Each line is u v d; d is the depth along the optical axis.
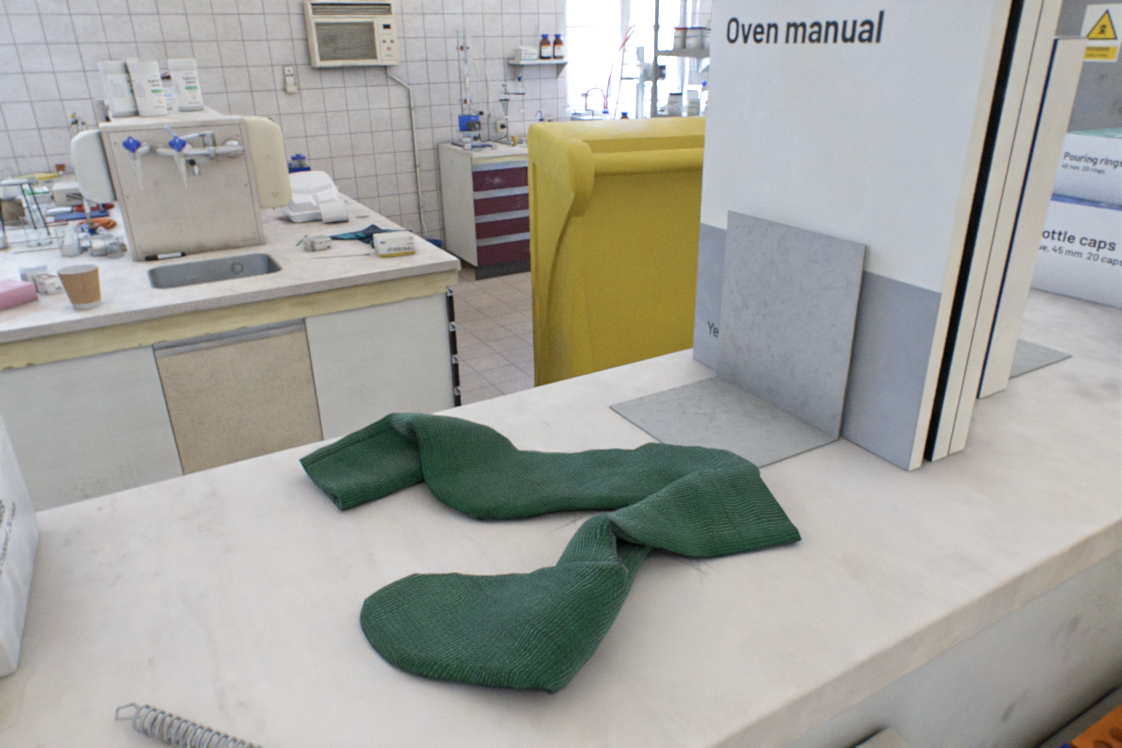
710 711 0.302
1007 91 0.388
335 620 0.353
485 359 4.169
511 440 0.509
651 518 0.389
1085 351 0.633
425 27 5.318
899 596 0.362
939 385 0.456
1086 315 0.712
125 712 0.307
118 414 2.312
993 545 0.397
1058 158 0.501
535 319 3.116
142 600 0.368
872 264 0.455
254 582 0.379
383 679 0.320
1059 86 0.475
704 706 0.304
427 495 0.449
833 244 0.470
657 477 0.446
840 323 0.478
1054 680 0.778
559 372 2.926
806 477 0.460
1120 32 2.456
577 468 0.459
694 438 0.504
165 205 2.689
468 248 5.539
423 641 0.330
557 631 0.310
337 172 5.352
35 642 0.344
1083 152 0.748
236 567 0.390
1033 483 0.450
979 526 0.412
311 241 2.763
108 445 2.327
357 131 5.326
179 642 0.342
